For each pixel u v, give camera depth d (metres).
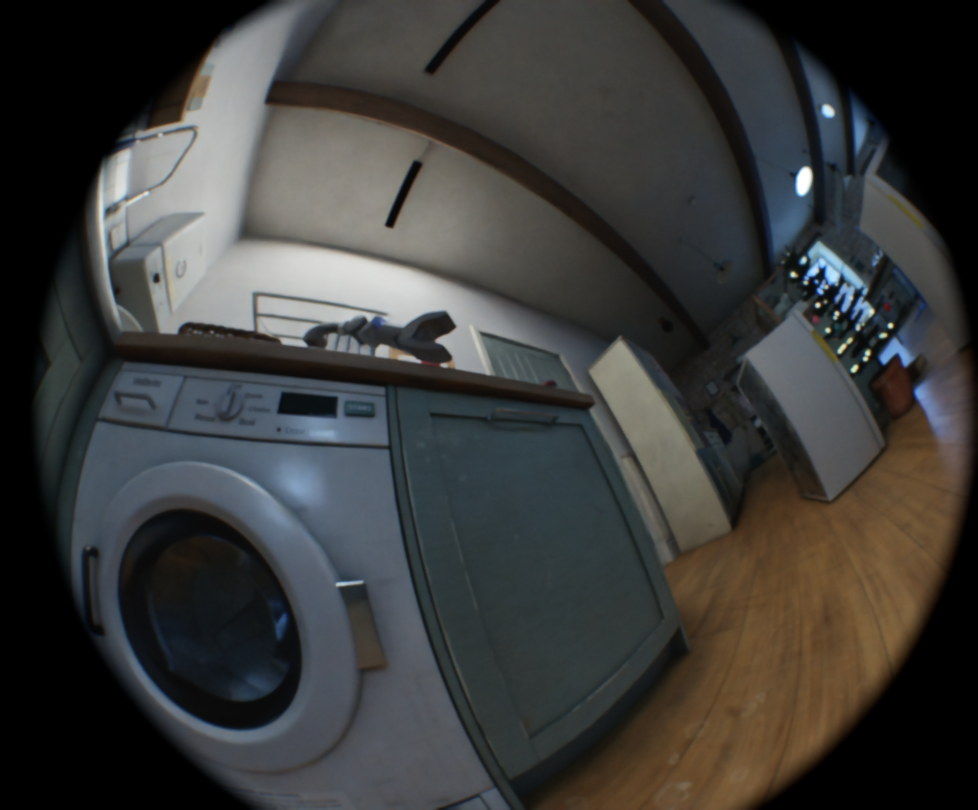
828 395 0.607
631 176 1.792
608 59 0.704
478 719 0.197
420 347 0.546
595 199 1.999
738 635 0.350
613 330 3.815
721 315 4.262
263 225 1.225
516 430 0.617
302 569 0.207
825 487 0.555
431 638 0.261
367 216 1.618
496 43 0.601
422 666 0.227
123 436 0.106
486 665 0.264
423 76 0.767
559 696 0.266
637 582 0.513
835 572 0.229
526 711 0.231
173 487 0.140
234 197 0.770
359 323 0.632
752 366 0.926
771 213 2.098
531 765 0.149
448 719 0.183
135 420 0.131
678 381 5.425
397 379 0.491
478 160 1.442
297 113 0.638
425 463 0.431
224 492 0.191
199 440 0.215
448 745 0.151
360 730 0.123
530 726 0.212
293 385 0.365
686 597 0.804
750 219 2.249
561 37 0.548
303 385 0.377
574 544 0.498
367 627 0.213
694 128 1.212
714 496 1.440
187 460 0.189
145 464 0.130
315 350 0.396
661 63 0.619
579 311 3.298
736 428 4.195
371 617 0.223
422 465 0.426
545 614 0.368
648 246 2.596
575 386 2.311
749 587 0.538
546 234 2.261
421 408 0.496
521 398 0.685
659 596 0.506
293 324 1.081
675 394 2.211
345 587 0.230
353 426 0.394
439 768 0.116
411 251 2.037
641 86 0.908
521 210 1.988
